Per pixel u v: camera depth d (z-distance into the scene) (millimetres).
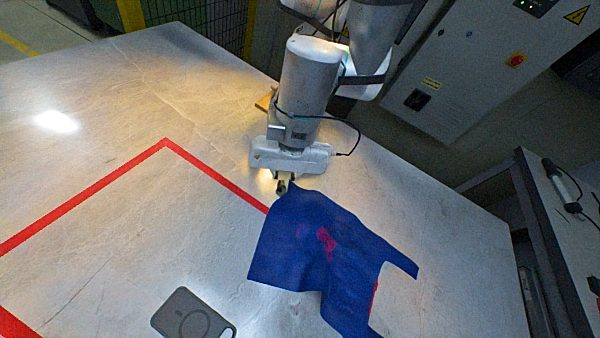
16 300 369
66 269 409
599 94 1052
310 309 494
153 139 616
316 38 379
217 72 867
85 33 1978
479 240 779
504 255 775
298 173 572
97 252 437
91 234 451
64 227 444
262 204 604
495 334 595
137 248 461
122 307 403
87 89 643
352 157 824
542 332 753
